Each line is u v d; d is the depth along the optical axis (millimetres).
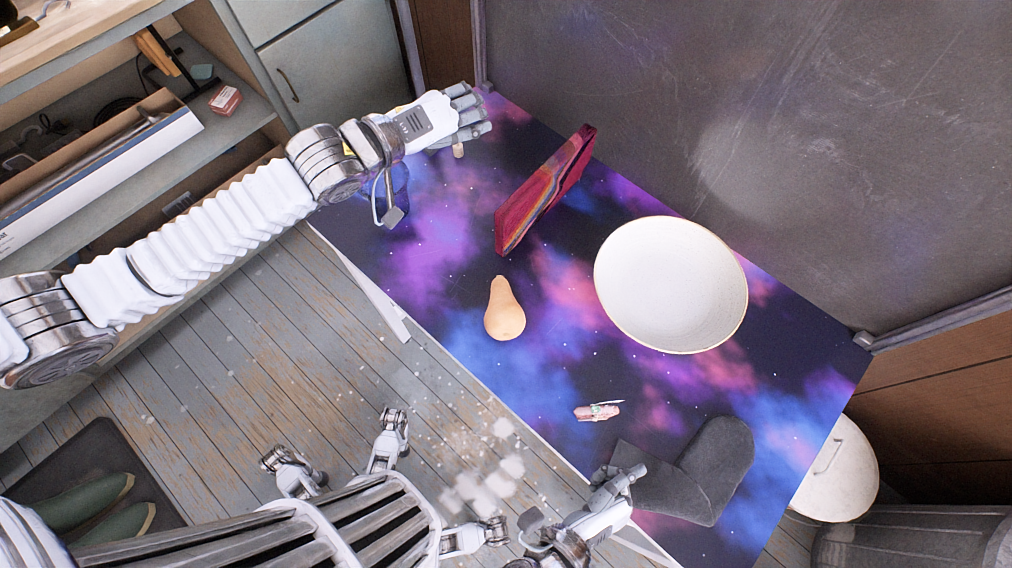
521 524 469
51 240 1109
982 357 849
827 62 501
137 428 1403
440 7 1232
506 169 880
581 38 711
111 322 450
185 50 1387
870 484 1087
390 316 1280
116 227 1564
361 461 1365
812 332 743
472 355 726
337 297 1587
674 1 571
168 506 1288
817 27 485
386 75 1463
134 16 883
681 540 619
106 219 1134
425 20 1320
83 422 1410
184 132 1222
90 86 1324
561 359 723
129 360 1492
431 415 1421
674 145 732
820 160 584
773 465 659
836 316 748
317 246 1672
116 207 1149
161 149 1204
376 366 1486
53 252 1095
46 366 412
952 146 476
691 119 676
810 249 691
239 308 1569
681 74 635
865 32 460
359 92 1422
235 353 1503
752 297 769
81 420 1412
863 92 498
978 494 1107
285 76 1167
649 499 619
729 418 678
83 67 1299
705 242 774
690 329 733
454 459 1368
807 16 484
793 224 681
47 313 410
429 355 1501
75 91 1315
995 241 510
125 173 1174
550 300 766
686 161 738
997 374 852
